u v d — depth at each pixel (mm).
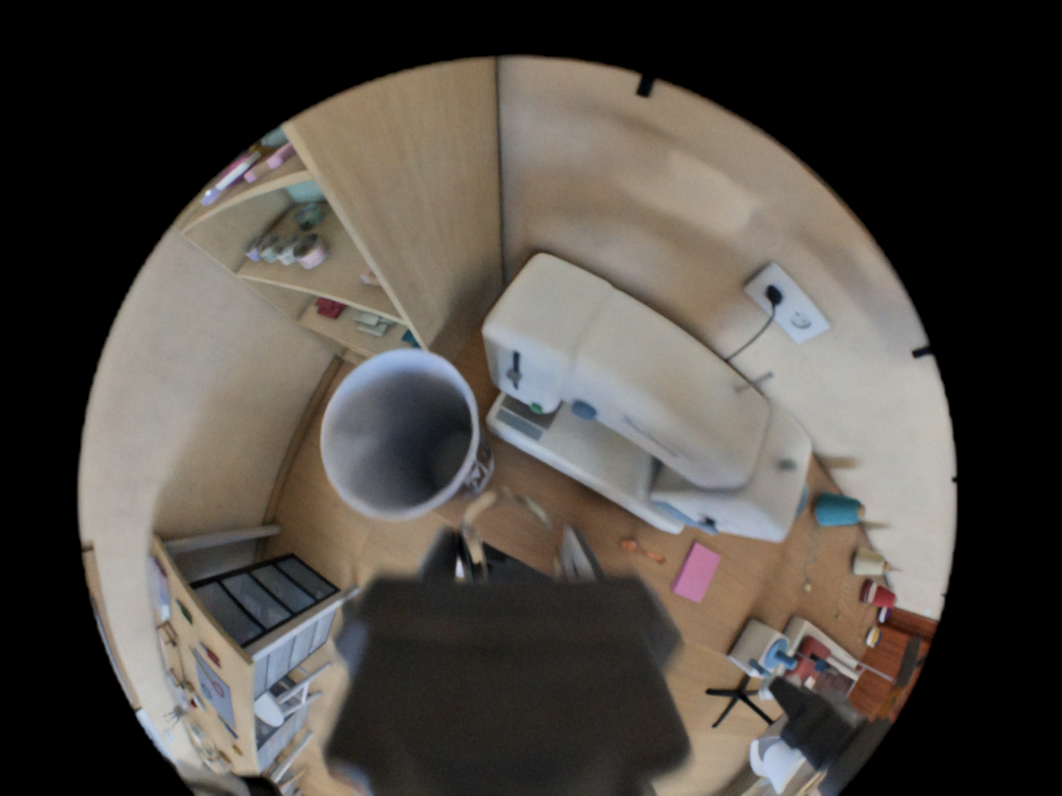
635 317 194
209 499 732
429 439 417
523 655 62
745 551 492
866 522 486
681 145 129
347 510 1207
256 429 871
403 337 760
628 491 409
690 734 1278
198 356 454
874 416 256
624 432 255
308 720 1228
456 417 356
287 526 1202
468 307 553
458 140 174
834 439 409
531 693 52
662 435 215
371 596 74
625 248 377
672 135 118
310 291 408
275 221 380
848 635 516
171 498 528
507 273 605
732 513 233
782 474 205
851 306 157
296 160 88
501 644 65
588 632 67
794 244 162
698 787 1307
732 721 1286
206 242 211
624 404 207
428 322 454
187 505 618
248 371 698
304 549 1206
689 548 489
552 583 83
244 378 695
